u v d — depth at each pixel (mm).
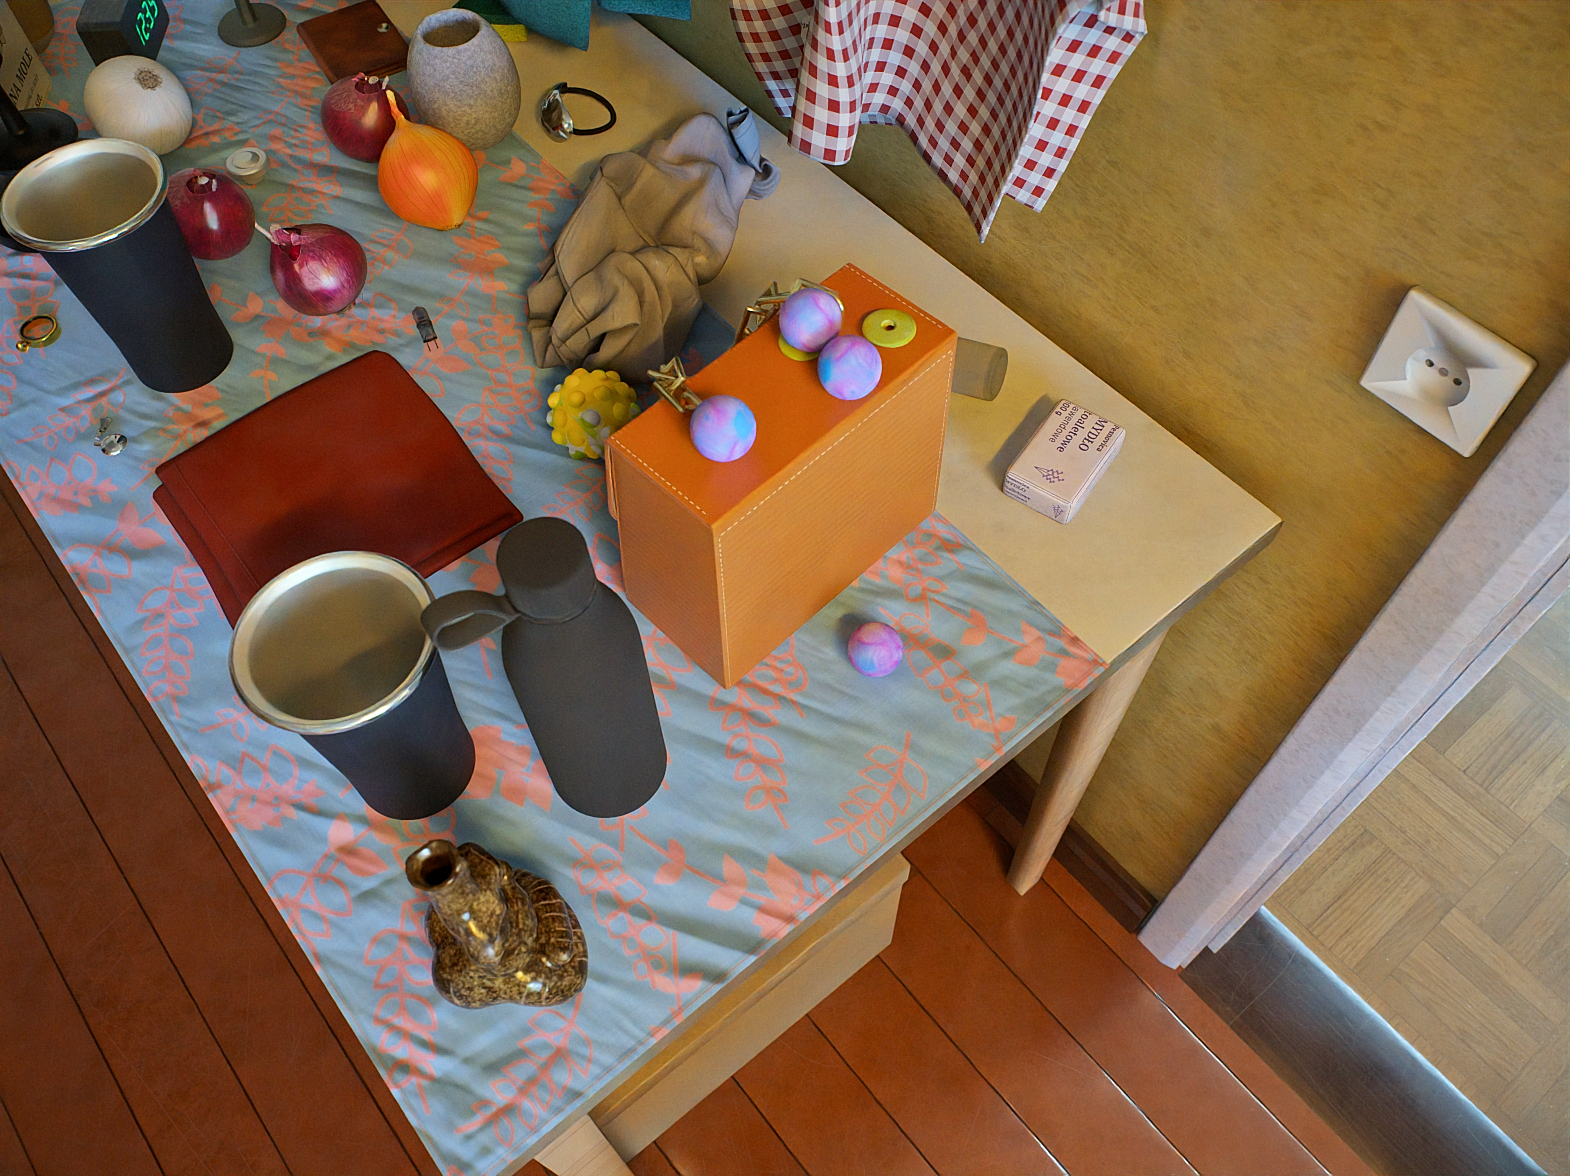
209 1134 1407
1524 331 678
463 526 873
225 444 915
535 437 932
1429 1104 1396
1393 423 784
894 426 748
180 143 1099
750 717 805
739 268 1025
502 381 962
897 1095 1416
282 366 975
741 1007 1220
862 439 727
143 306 880
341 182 1088
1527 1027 1443
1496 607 788
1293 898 1529
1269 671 1028
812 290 703
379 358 960
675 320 953
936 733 797
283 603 676
